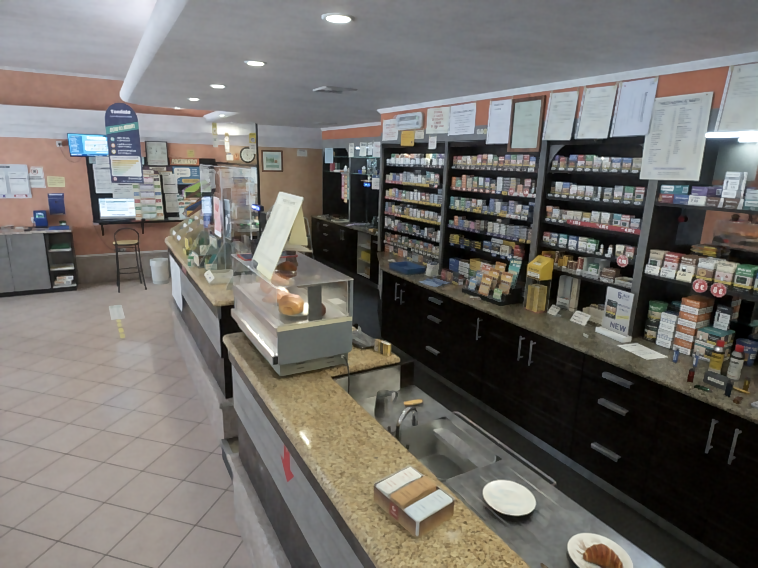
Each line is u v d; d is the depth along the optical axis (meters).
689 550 2.348
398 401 2.087
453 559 1.065
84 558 2.379
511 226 3.696
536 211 3.394
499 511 1.413
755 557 2.068
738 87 2.257
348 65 2.733
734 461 2.102
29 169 6.734
